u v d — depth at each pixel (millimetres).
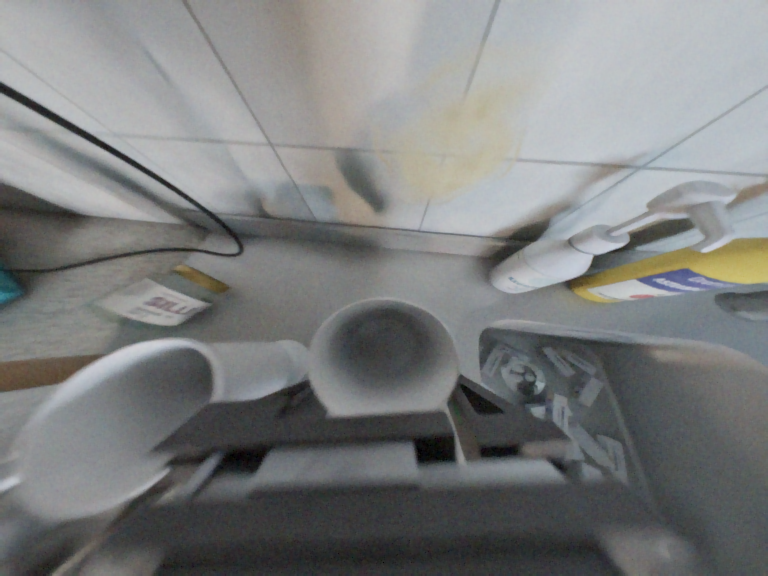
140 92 119
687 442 226
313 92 108
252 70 101
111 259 261
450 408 88
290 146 143
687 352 232
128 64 105
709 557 198
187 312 188
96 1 84
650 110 98
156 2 83
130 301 157
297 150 145
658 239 195
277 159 155
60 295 232
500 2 72
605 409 294
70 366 131
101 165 188
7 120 150
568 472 59
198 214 248
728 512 194
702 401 222
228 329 210
